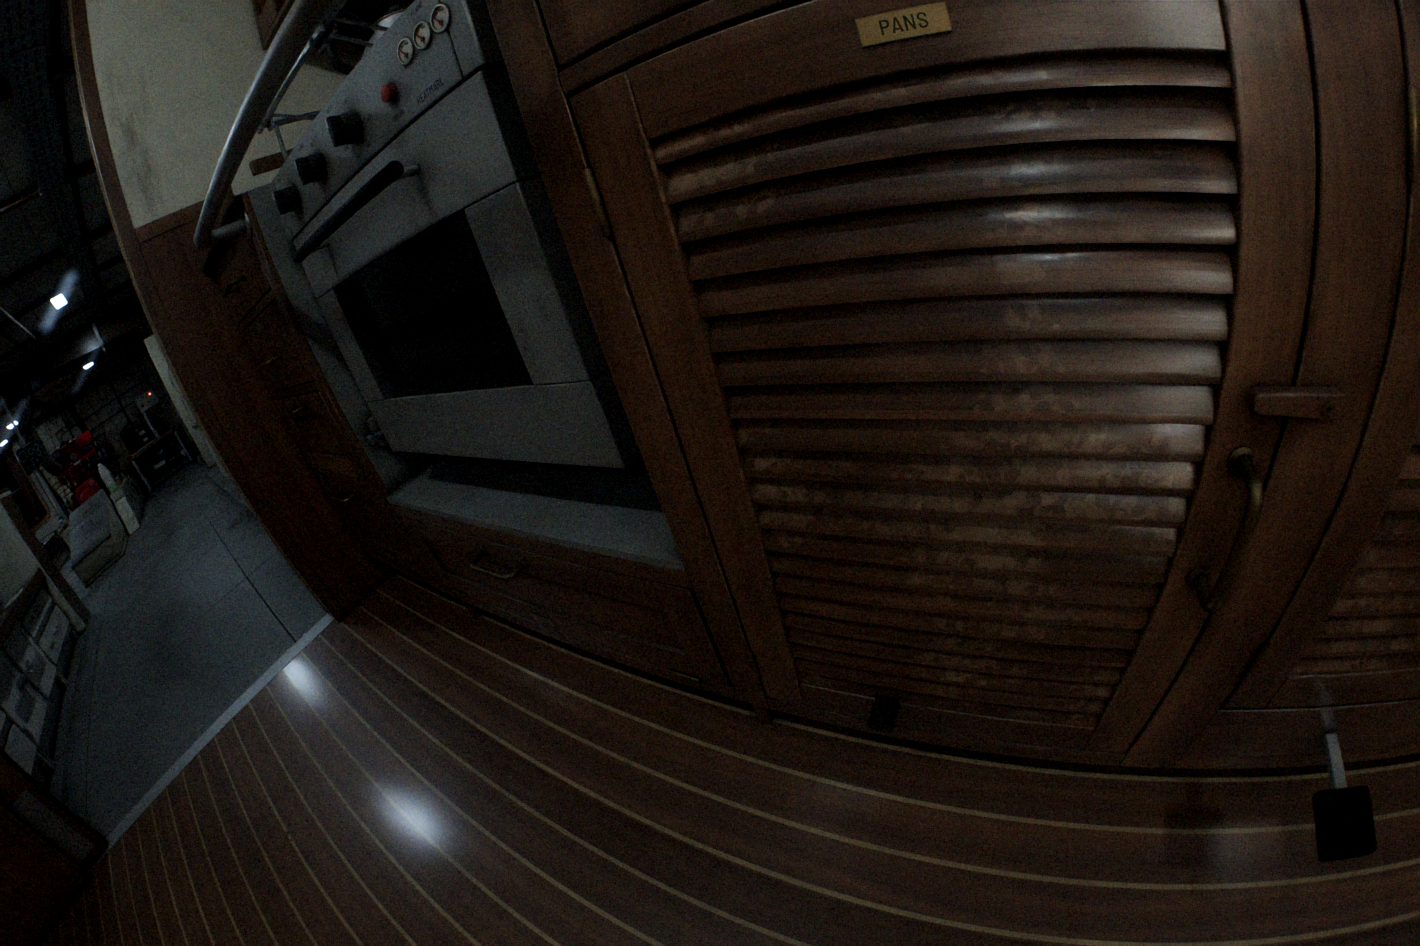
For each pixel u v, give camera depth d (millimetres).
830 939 356
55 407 3237
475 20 285
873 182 226
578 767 616
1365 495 138
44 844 288
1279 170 113
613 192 287
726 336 314
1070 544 269
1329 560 164
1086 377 217
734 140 241
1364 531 143
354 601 1082
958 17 157
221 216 550
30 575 1154
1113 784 379
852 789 501
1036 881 333
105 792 567
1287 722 218
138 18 444
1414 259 79
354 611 1069
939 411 271
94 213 1434
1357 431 132
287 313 629
